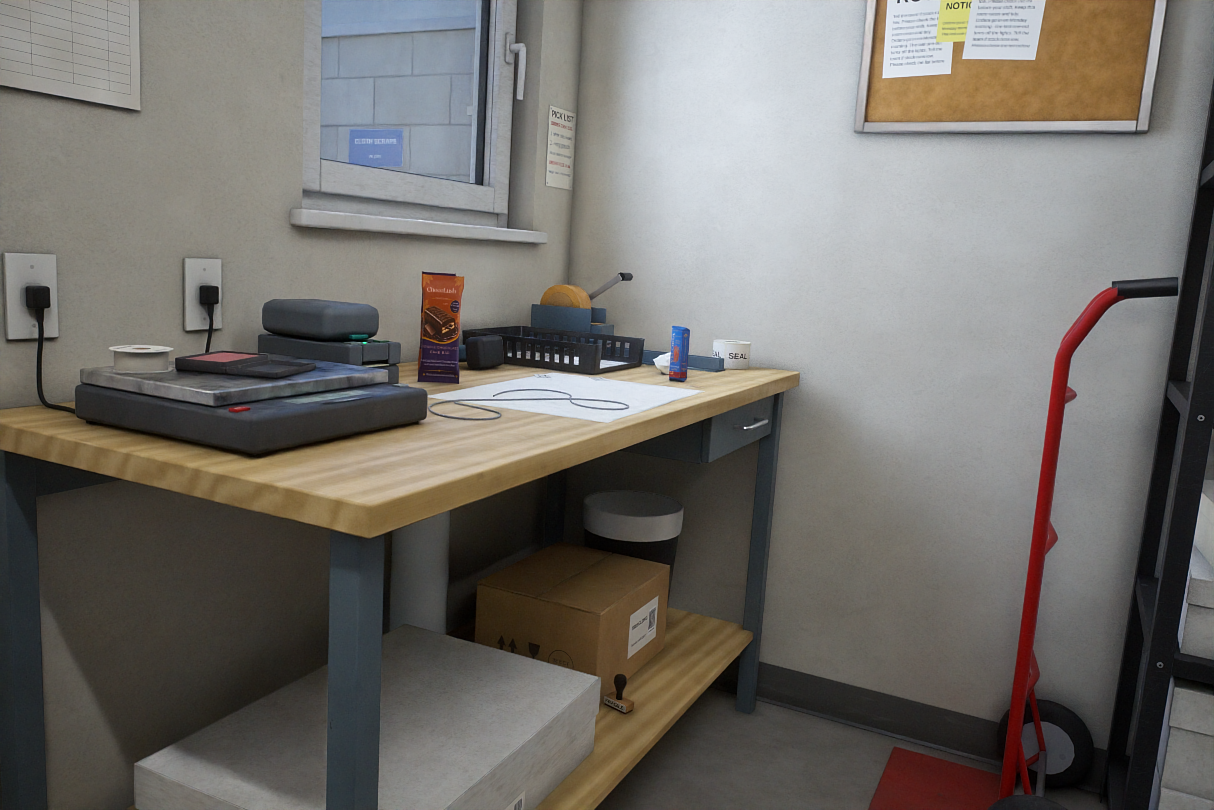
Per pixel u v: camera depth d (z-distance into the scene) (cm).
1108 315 200.9
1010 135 205.4
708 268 240.5
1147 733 160.2
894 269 219.8
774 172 230.0
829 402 230.3
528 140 237.3
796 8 223.0
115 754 148.6
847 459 229.9
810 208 227.0
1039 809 169.9
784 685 243.9
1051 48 198.6
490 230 217.6
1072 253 202.6
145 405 113.0
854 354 226.2
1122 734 207.4
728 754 218.8
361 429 121.3
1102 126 195.3
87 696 142.8
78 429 116.0
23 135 123.8
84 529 138.9
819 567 236.3
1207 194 188.8
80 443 110.0
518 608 196.8
